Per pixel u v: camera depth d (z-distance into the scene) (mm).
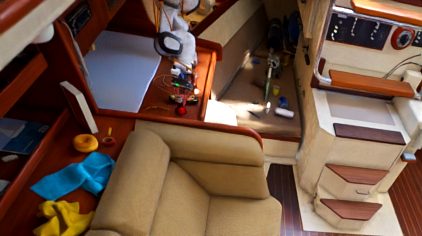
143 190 1122
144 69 1715
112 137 1258
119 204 1027
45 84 1222
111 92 1530
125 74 1649
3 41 621
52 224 945
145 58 1788
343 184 2056
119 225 991
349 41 1960
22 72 1001
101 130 1298
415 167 2861
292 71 2806
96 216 998
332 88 2200
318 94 2151
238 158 1442
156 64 1771
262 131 2270
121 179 1095
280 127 2253
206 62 1900
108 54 1738
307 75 2367
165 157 1315
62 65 1161
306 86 2378
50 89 1241
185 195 1418
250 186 1594
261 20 3114
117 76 1624
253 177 1560
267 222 1597
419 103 2082
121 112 1357
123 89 1564
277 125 2245
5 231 945
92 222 981
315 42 2028
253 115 2245
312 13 2076
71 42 1185
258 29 3039
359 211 2123
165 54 1371
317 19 2013
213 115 1857
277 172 2455
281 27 3376
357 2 1636
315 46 2022
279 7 3211
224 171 1516
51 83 1220
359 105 2164
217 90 2297
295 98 2519
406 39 1913
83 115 1202
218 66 2314
